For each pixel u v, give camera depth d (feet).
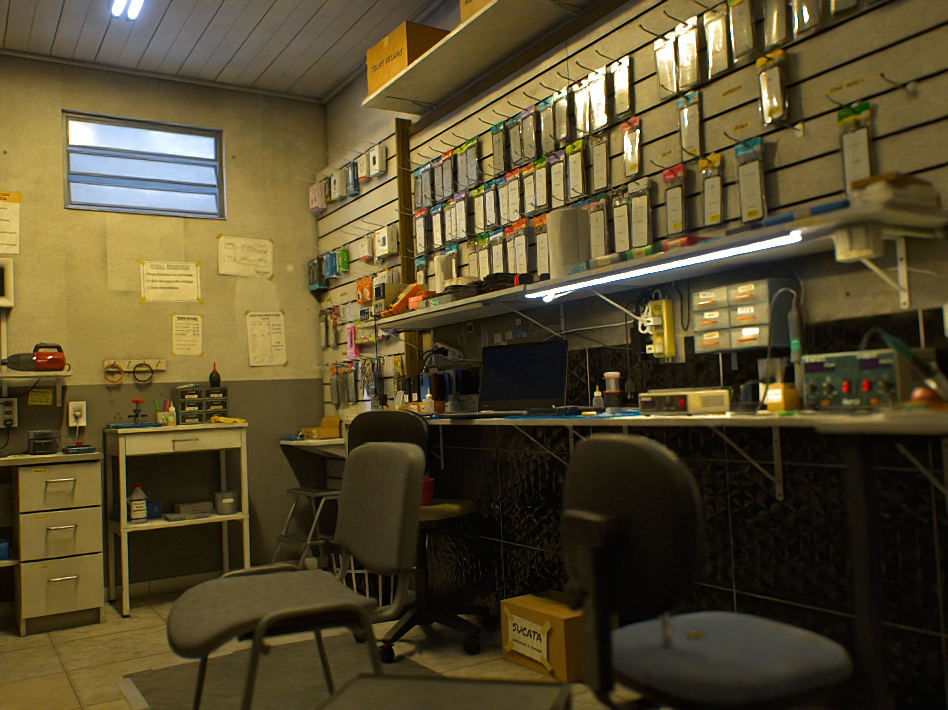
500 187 11.067
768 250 6.489
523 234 10.430
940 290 6.238
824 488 7.061
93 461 12.587
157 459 14.258
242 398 15.083
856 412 5.704
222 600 6.528
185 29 12.993
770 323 6.874
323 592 6.648
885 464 6.596
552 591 10.070
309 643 10.717
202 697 8.879
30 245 13.457
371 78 12.315
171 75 14.713
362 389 14.377
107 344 13.962
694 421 6.388
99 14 12.384
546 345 9.734
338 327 15.068
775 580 7.493
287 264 15.685
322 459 15.799
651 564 4.431
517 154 10.053
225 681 9.368
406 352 12.972
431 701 4.537
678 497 4.320
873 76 6.595
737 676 4.452
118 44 13.409
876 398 6.044
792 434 7.324
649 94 8.698
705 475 8.172
